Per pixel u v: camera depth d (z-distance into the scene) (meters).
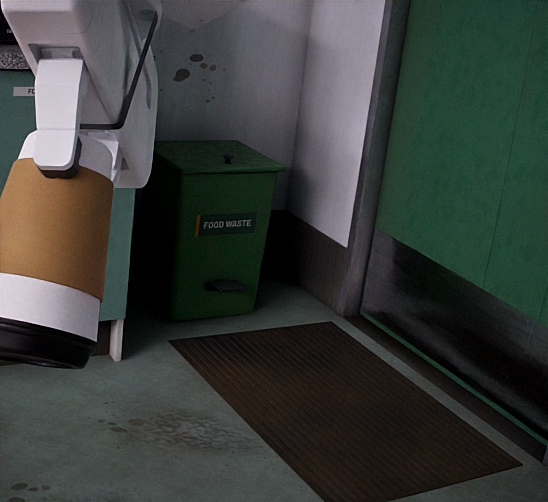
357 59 3.119
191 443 2.410
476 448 2.548
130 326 3.017
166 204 3.019
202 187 2.945
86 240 0.431
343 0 3.160
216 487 2.237
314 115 3.365
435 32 2.866
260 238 3.129
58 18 0.385
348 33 3.151
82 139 0.440
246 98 3.323
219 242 3.056
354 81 3.144
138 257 3.336
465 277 2.839
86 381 2.639
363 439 2.533
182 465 2.308
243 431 2.501
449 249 2.893
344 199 3.244
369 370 2.927
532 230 2.586
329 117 3.285
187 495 2.189
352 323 3.267
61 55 0.421
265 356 2.929
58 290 0.419
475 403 2.813
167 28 3.078
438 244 2.936
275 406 2.641
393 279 3.142
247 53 3.259
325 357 2.982
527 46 2.540
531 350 2.616
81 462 2.254
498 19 2.627
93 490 2.152
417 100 2.969
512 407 2.694
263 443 2.457
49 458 2.249
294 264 3.545
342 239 3.272
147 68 0.532
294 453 2.423
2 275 0.417
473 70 2.737
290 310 3.305
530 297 2.610
